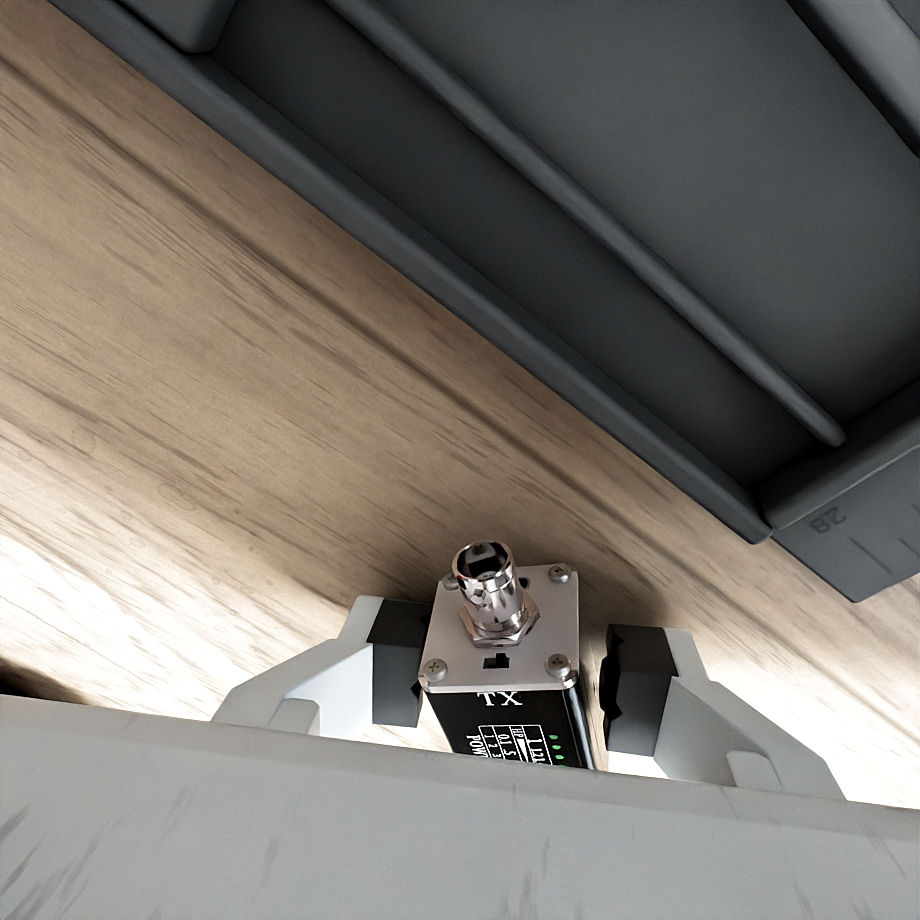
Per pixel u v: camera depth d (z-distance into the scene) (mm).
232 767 70
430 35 68
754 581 114
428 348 95
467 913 57
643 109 70
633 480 104
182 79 67
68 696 174
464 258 83
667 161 73
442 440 104
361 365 98
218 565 131
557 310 85
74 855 59
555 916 57
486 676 101
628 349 87
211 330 97
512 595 102
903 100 60
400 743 165
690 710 101
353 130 75
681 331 85
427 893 58
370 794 68
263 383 102
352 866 60
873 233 74
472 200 78
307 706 91
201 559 131
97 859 59
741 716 95
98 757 70
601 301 84
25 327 102
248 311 95
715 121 70
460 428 102
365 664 108
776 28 64
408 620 115
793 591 115
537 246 80
